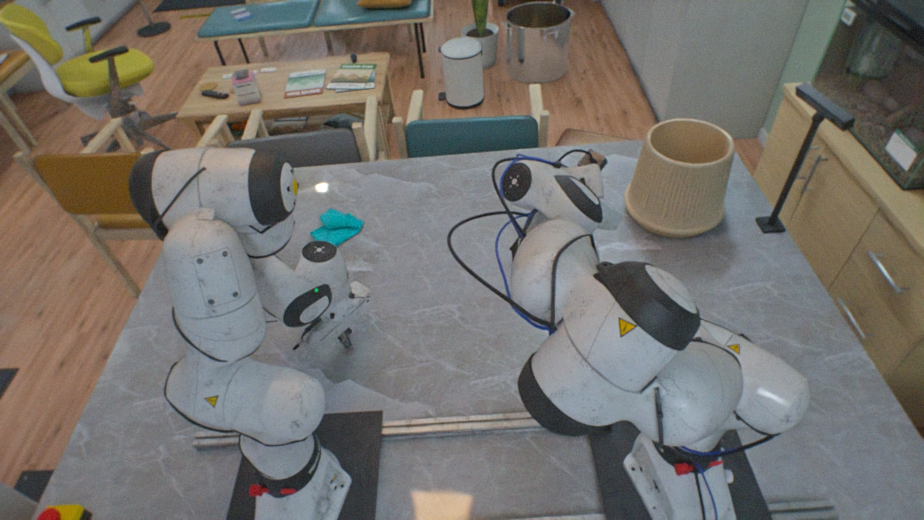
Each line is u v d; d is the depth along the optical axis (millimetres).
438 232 1620
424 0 3626
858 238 1674
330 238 1619
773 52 2687
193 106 2936
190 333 723
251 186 705
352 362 1324
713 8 2532
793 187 2010
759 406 744
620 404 573
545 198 909
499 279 1472
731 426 805
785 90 2000
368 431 1156
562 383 569
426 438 1173
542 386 587
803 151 1337
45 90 4207
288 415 783
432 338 1355
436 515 1061
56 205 3144
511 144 1954
